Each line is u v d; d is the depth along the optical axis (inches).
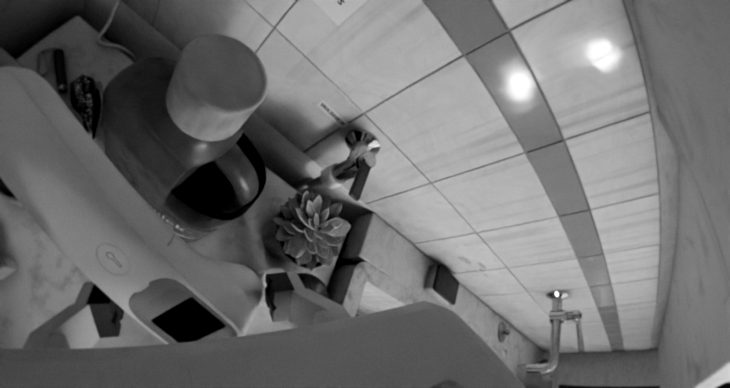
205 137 6.91
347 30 11.61
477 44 10.41
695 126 5.57
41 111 2.36
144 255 3.31
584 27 8.26
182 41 14.22
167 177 7.79
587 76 9.62
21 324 8.01
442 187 18.08
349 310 19.26
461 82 12.03
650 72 8.46
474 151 14.94
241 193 9.27
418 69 12.19
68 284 9.94
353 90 14.18
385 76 12.99
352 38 11.87
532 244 19.93
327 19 11.41
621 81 9.11
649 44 7.06
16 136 2.37
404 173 18.14
